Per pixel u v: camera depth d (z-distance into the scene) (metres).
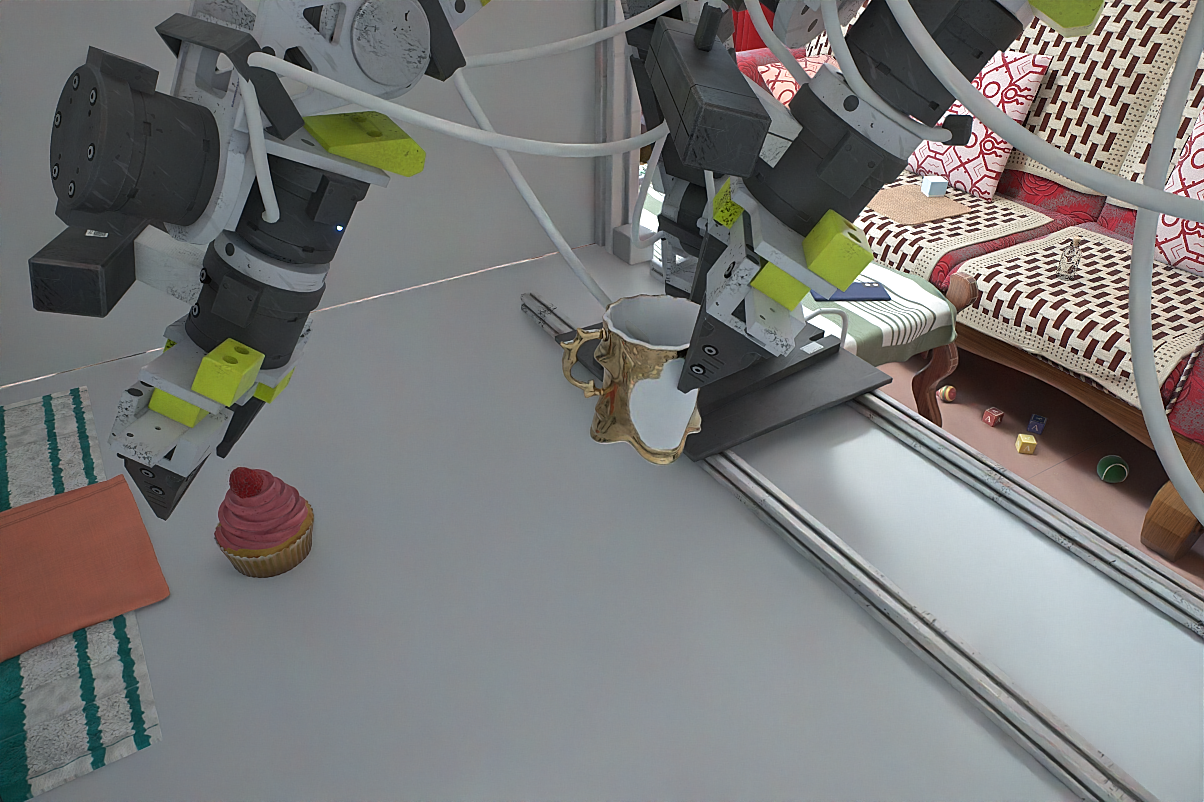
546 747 0.486
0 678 0.518
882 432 0.744
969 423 2.221
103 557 0.597
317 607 0.571
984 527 0.644
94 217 0.375
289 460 0.702
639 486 0.679
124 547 0.605
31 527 0.621
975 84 2.353
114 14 0.698
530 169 0.976
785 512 0.625
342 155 0.426
